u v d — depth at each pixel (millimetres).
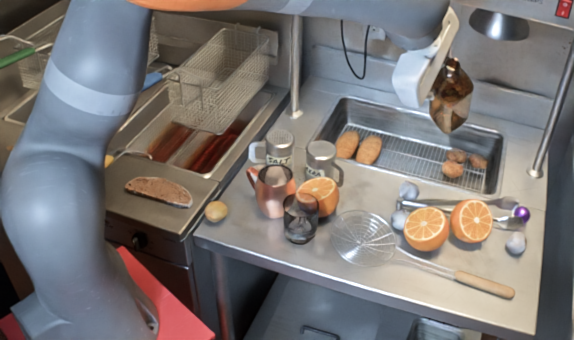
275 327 1844
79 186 794
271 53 1668
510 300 1136
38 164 783
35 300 949
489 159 1653
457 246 1257
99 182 846
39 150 804
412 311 1157
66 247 783
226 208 1304
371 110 1728
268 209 1289
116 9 702
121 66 699
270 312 1910
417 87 959
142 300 1055
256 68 1763
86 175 817
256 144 1424
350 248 1251
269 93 1747
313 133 1584
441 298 1143
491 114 1669
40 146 806
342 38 1629
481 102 1658
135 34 719
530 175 1454
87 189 806
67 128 737
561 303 1216
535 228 1302
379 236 1263
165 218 1314
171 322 1106
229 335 1541
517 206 1340
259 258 1238
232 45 1702
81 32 684
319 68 1806
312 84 1789
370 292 1169
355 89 1771
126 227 1366
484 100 1650
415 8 785
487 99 1645
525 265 1211
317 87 1775
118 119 750
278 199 1267
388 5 770
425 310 1140
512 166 1486
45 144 807
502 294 1133
